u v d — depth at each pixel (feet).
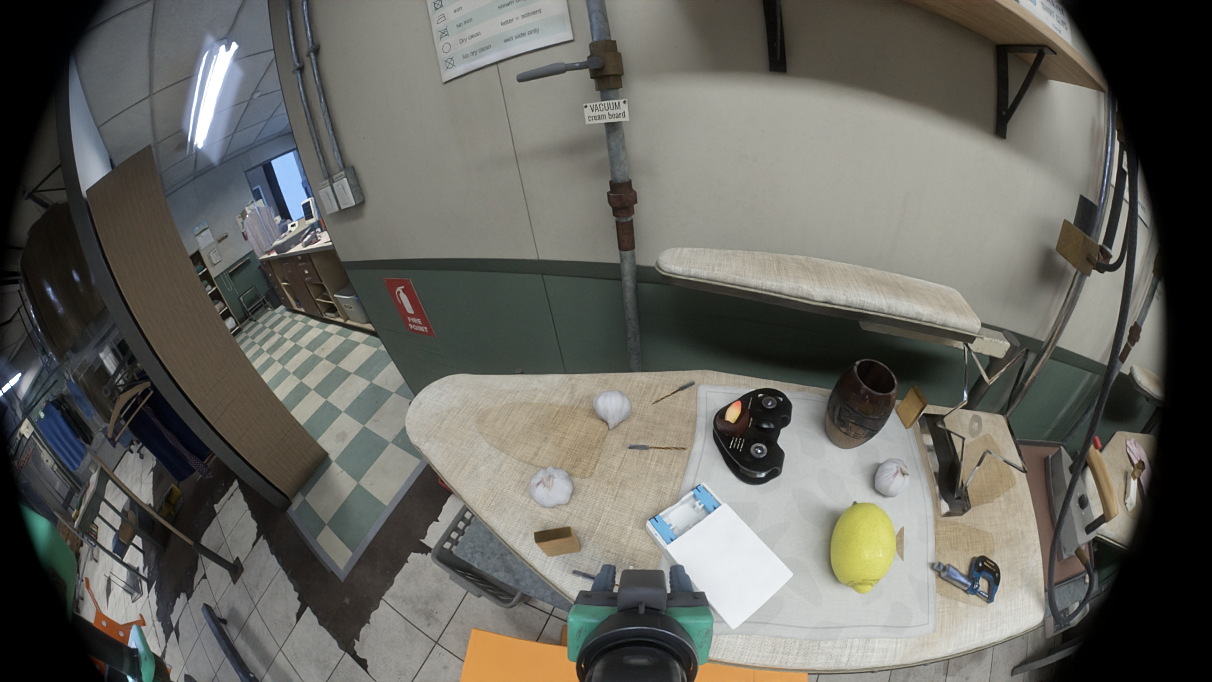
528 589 1.709
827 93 0.930
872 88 0.796
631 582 0.478
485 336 3.027
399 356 4.221
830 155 1.102
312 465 4.806
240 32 2.277
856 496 0.932
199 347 2.748
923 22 0.415
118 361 2.746
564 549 0.991
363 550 3.642
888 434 1.080
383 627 2.738
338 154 2.214
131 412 2.059
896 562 0.663
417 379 4.420
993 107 0.410
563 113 1.512
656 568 0.944
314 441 4.875
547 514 1.170
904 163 0.914
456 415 1.642
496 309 2.721
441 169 2.029
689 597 0.486
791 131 1.128
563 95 1.443
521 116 1.598
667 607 0.456
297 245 8.305
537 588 1.711
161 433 2.737
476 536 2.034
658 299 2.036
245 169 10.888
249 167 11.089
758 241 1.541
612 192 1.507
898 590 0.579
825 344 1.696
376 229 2.727
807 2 0.685
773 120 1.136
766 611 0.727
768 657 0.603
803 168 1.207
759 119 1.163
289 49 1.592
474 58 1.410
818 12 0.694
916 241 1.081
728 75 1.090
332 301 8.469
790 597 0.738
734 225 1.548
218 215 10.133
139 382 1.881
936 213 0.937
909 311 0.933
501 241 2.243
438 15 1.248
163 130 2.762
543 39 1.244
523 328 2.732
